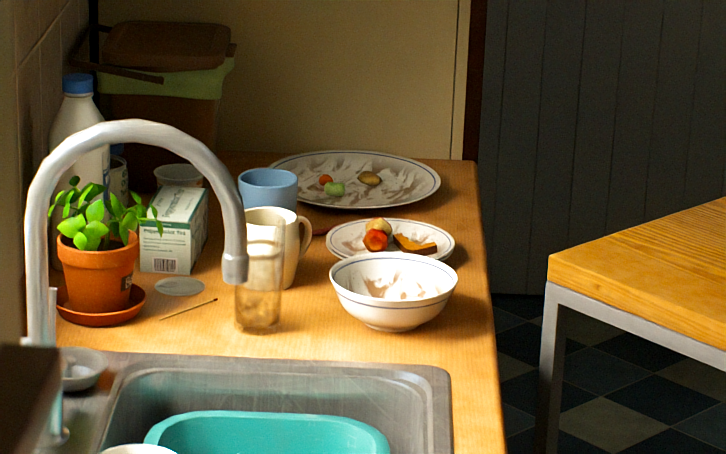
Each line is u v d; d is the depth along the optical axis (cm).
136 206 227.1
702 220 244.2
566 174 462.2
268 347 218.5
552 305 231.4
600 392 422.0
